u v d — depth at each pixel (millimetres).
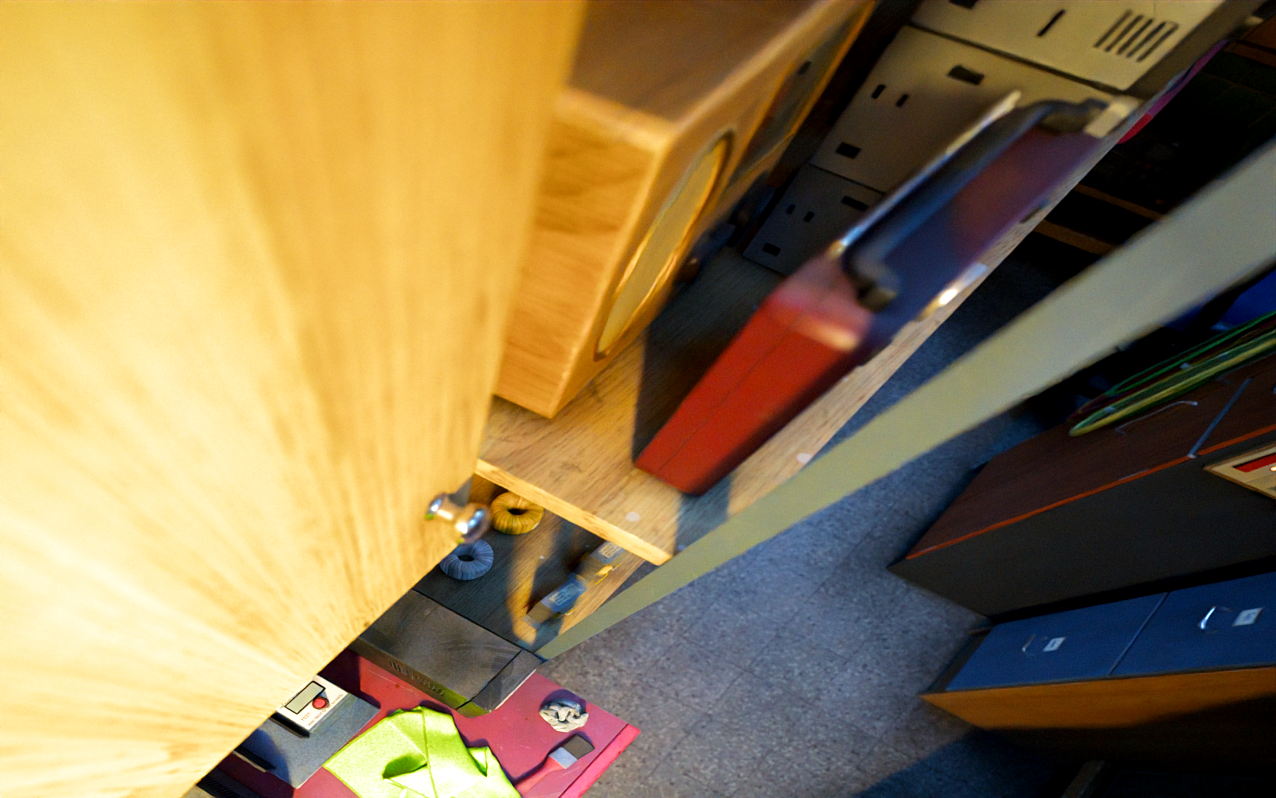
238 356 83
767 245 341
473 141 85
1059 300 117
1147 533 1061
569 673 1447
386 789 550
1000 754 1388
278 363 91
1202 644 936
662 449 274
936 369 1683
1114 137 366
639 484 302
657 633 1474
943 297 240
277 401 98
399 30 64
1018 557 1260
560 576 662
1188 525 1010
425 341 120
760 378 211
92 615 106
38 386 64
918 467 1597
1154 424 1057
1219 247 99
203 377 81
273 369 91
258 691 235
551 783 552
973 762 1384
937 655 1454
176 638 140
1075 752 1287
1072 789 1256
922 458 1604
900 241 182
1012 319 1729
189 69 52
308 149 66
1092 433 1208
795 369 200
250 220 68
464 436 183
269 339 85
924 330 327
